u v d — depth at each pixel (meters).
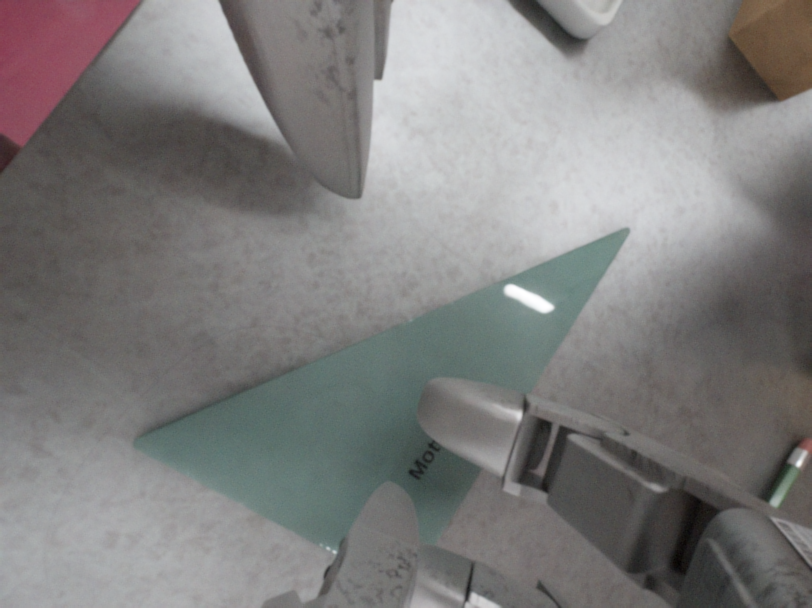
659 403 0.190
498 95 0.155
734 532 0.054
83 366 0.108
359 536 0.068
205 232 0.118
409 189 0.142
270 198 0.125
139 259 0.112
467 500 0.152
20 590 0.103
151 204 0.113
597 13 0.156
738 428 0.212
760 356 0.219
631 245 0.182
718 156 0.204
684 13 0.194
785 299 0.227
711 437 0.204
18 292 0.103
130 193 0.112
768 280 0.221
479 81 0.152
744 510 0.057
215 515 0.120
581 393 0.172
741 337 0.212
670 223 0.192
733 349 0.210
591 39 0.173
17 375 0.103
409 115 0.142
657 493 0.071
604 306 0.177
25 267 0.103
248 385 0.123
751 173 0.214
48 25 0.778
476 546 0.154
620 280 0.180
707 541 0.056
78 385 0.108
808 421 0.236
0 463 0.102
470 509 0.152
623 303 0.181
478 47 0.152
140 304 0.113
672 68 0.191
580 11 0.154
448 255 0.148
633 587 0.185
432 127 0.145
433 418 0.107
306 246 0.129
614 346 0.179
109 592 0.110
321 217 0.131
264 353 0.125
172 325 0.116
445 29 0.147
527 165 0.161
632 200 0.182
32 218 0.104
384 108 0.138
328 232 0.132
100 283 0.109
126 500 0.112
